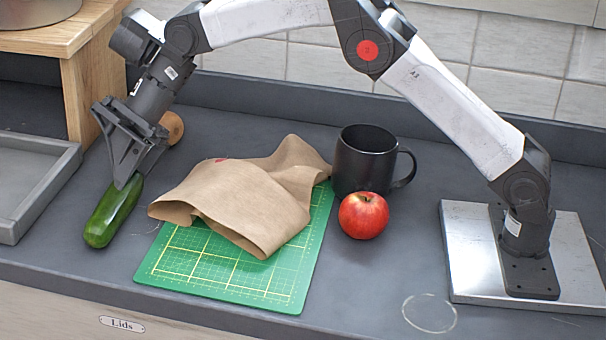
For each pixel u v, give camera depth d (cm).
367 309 90.2
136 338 100.6
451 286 91.3
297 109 128.1
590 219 104.7
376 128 109.5
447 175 114.9
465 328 87.0
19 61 140.5
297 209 102.1
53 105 135.0
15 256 99.1
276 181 105.5
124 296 94.7
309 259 97.8
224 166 106.1
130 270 96.7
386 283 94.1
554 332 85.8
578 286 90.1
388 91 123.4
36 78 141.5
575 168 116.3
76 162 115.9
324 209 107.1
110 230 99.0
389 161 104.2
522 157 86.7
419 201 109.1
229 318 91.1
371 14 85.0
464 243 98.0
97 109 102.5
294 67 126.4
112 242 101.6
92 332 102.8
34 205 104.4
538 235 91.4
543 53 111.6
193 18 96.1
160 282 94.3
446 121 89.5
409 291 92.8
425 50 89.3
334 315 89.4
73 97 114.7
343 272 96.0
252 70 129.1
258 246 99.9
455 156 119.6
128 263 97.9
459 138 89.9
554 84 113.6
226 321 91.5
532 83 114.7
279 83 126.6
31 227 104.5
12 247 100.7
